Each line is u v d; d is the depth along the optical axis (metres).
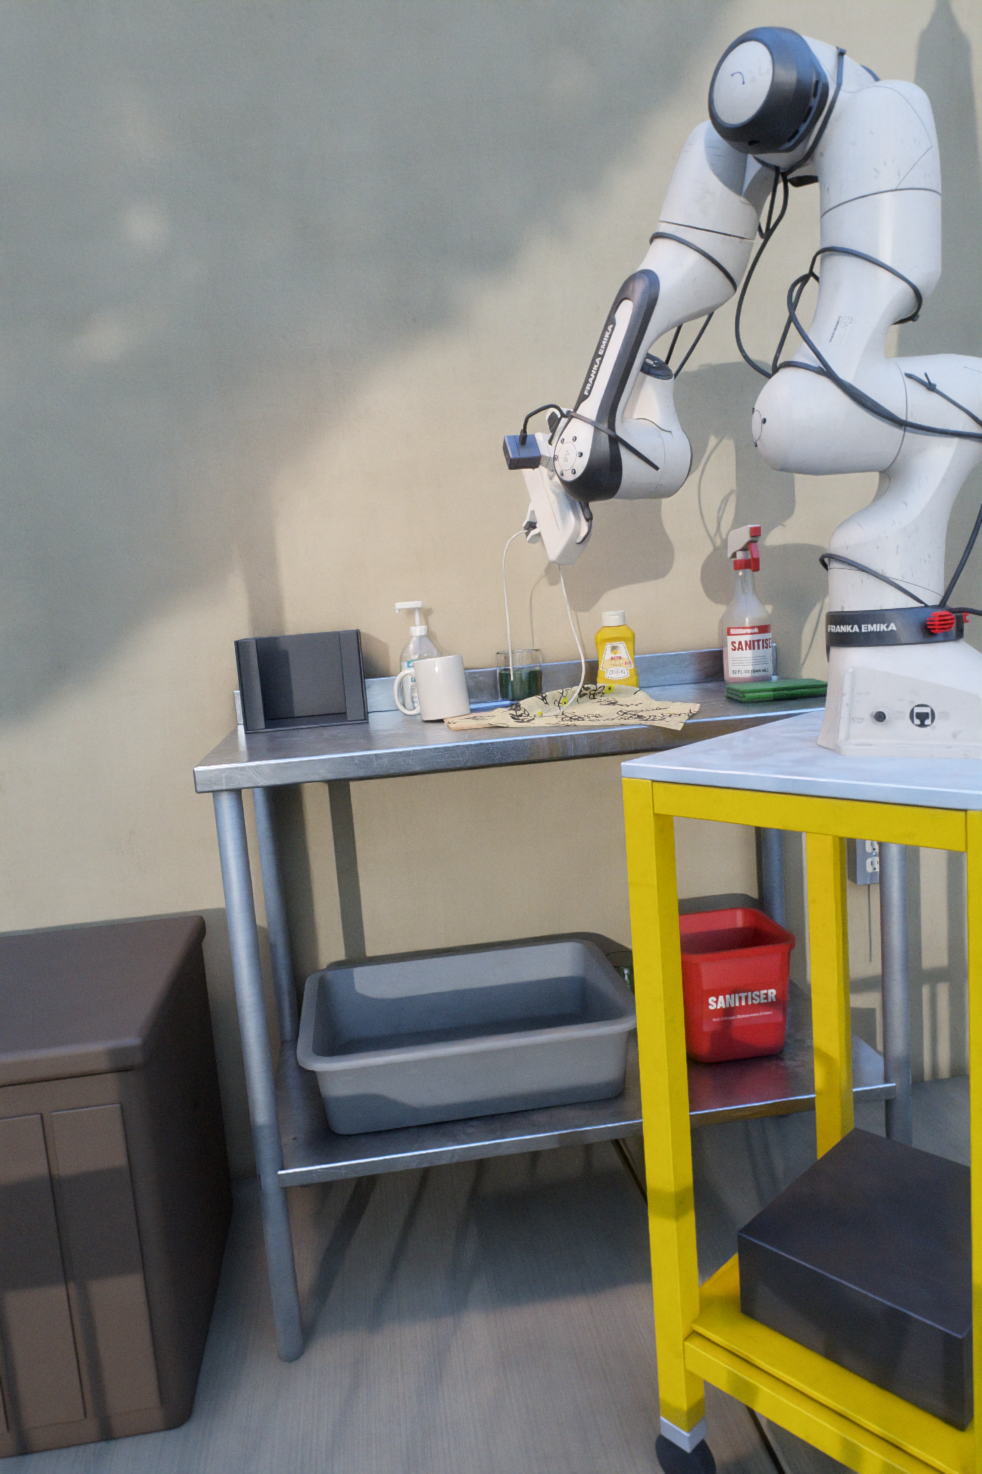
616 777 1.855
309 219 1.666
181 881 1.775
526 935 1.871
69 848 1.743
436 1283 1.531
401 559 1.755
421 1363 1.372
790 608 1.858
